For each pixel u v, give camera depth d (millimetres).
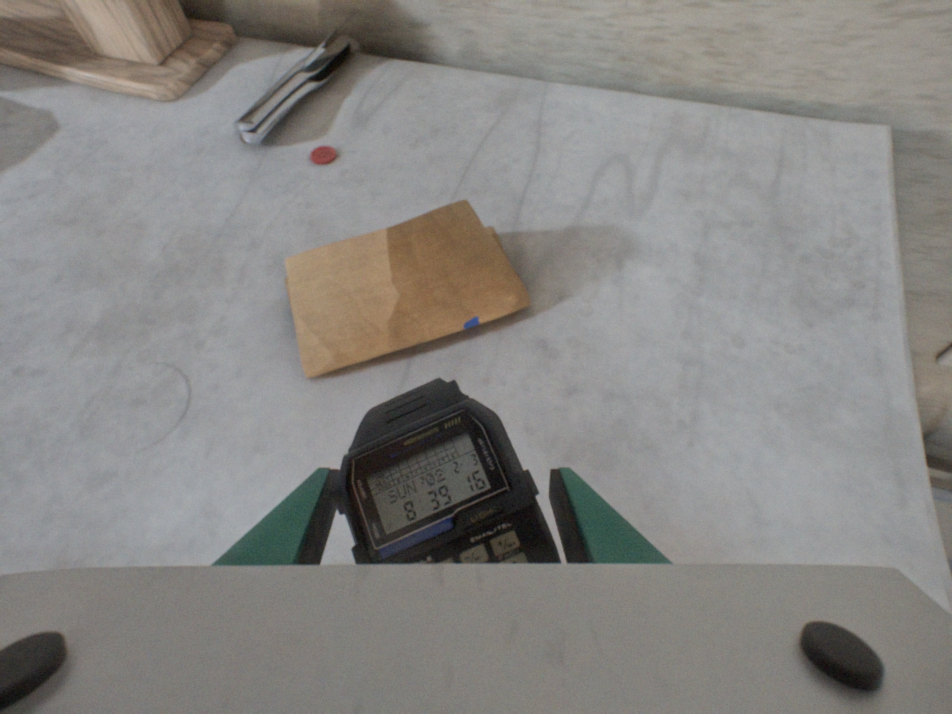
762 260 385
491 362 348
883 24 435
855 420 316
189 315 380
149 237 424
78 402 345
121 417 338
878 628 65
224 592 67
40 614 65
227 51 571
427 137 479
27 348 370
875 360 337
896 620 66
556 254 397
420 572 70
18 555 295
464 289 342
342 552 287
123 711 54
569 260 393
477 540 114
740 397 327
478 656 59
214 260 408
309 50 567
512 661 59
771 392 328
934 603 69
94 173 470
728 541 282
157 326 376
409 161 462
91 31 526
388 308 330
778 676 58
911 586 71
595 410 326
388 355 354
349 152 472
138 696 55
